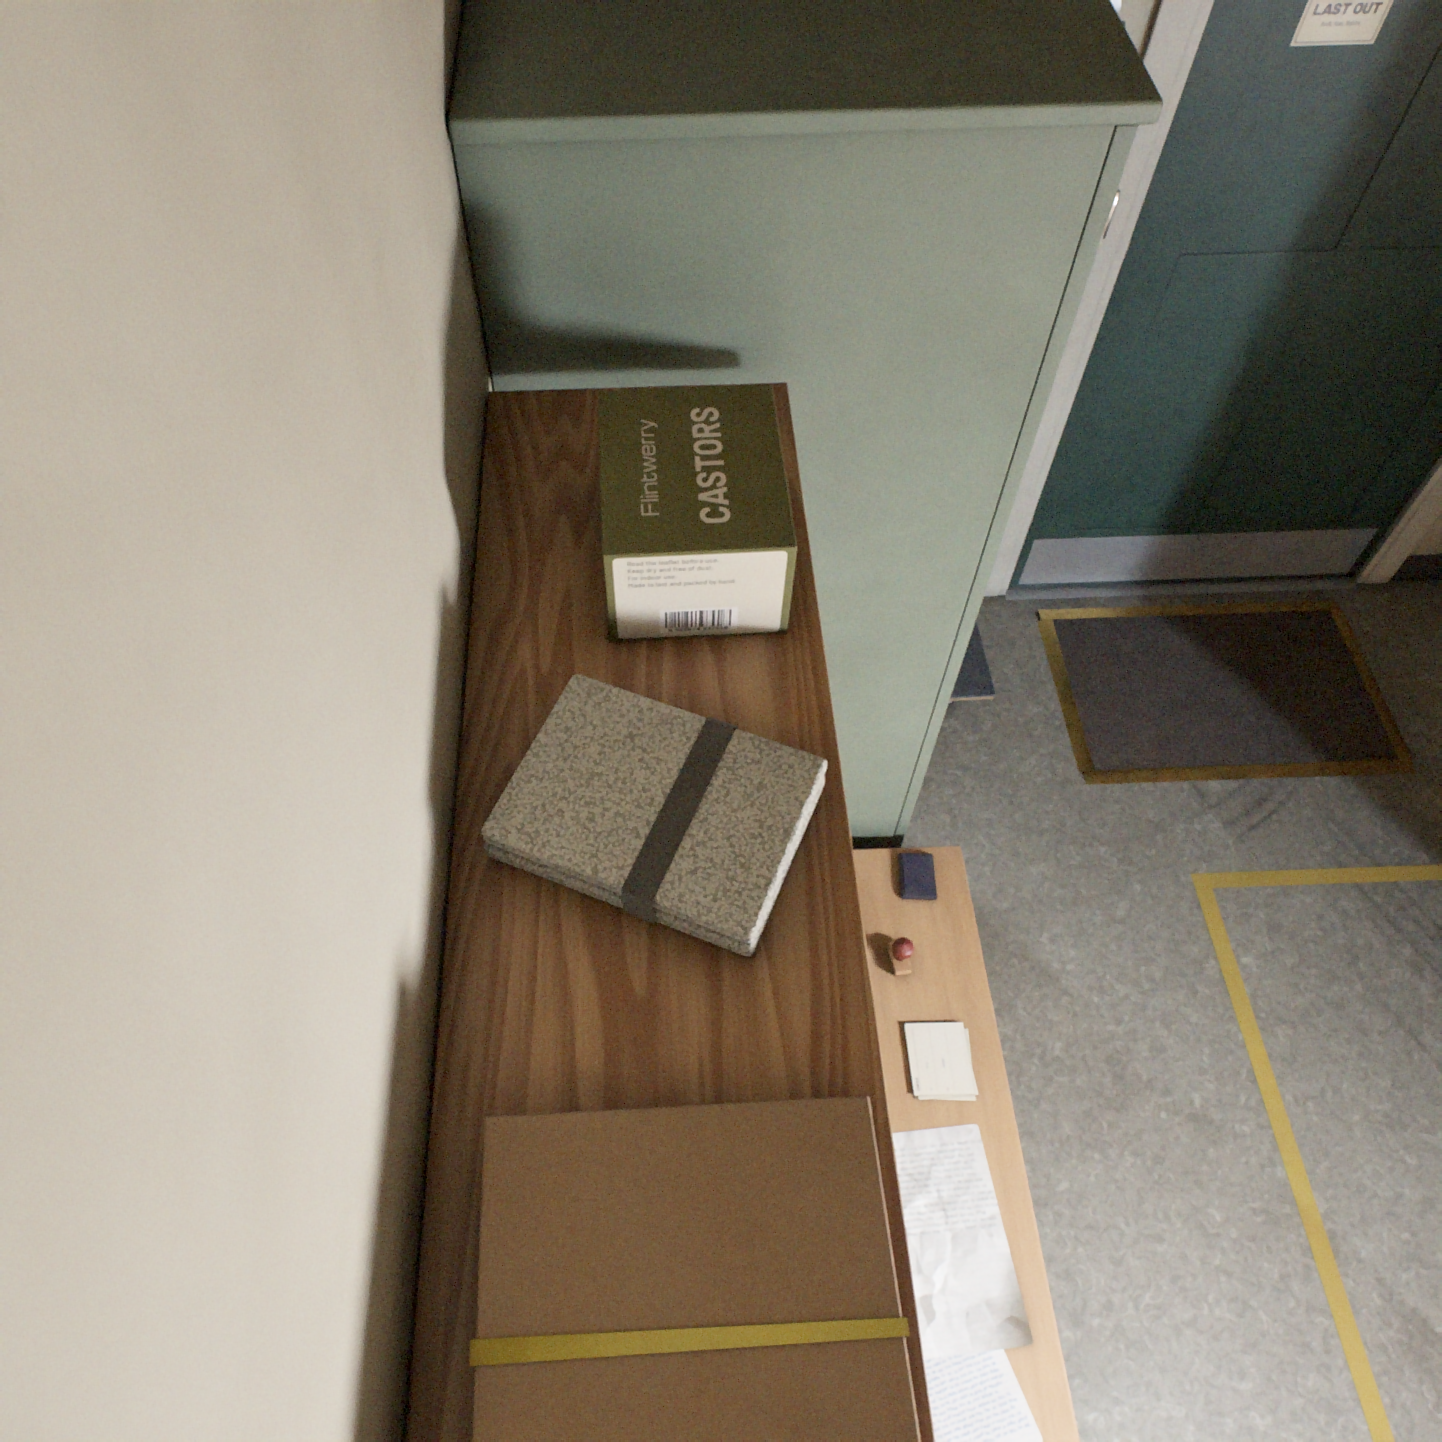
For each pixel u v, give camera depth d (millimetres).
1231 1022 2581
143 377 343
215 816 386
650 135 913
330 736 526
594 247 1003
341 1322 511
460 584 900
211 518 392
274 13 481
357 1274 540
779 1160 643
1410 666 3133
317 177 537
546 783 794
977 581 1389
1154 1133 2446
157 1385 329
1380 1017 2584
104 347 319
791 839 768
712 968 758
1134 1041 2558
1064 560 3197
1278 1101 2481
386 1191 600
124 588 325
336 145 573
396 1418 605
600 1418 574
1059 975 2647
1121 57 944
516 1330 596
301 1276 459
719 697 881
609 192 962
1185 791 2919
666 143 929
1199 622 3220
